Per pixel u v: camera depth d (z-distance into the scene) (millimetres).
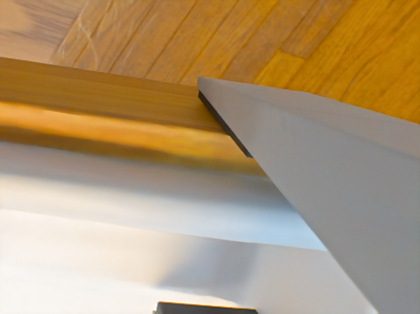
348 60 1565
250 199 136
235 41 1492
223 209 134
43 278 173
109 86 159
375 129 102
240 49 1506
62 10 458
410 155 79
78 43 1439
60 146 140
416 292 75
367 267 85
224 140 140
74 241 166
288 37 1506
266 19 1472
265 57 1527
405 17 1520
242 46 1502
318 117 106
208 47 1491
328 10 1481
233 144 141
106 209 131
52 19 460
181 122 142
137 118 139
